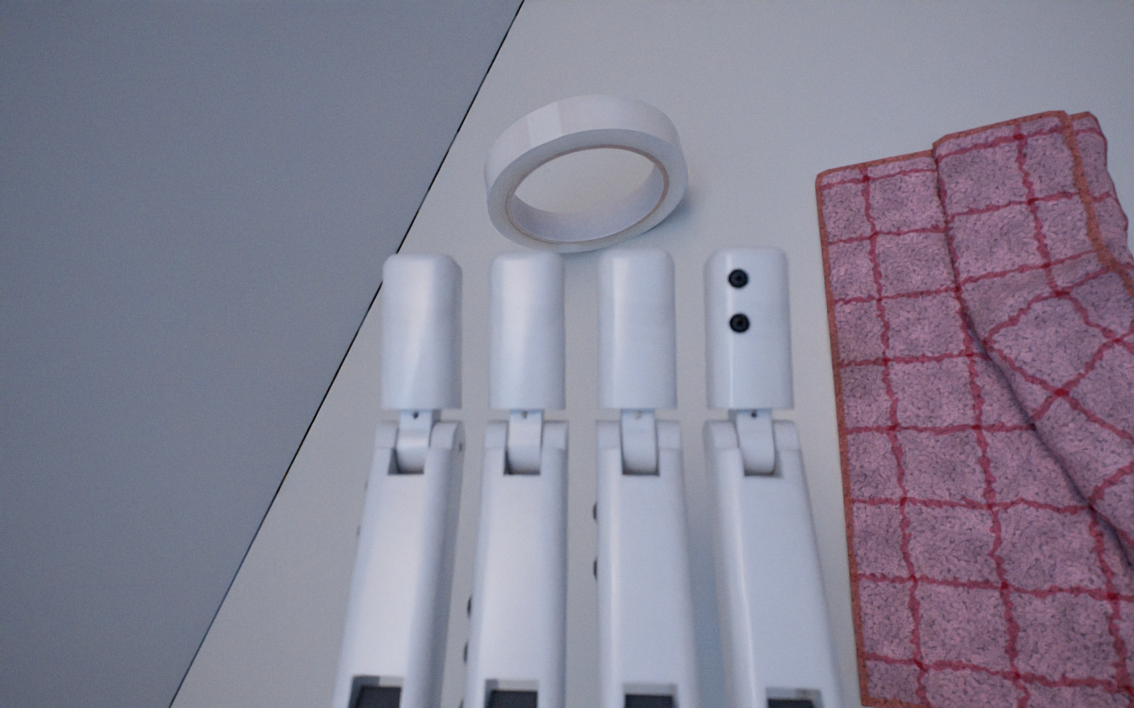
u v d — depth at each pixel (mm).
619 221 326
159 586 364
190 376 331
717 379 101
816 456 263
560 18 403
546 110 254
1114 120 245
